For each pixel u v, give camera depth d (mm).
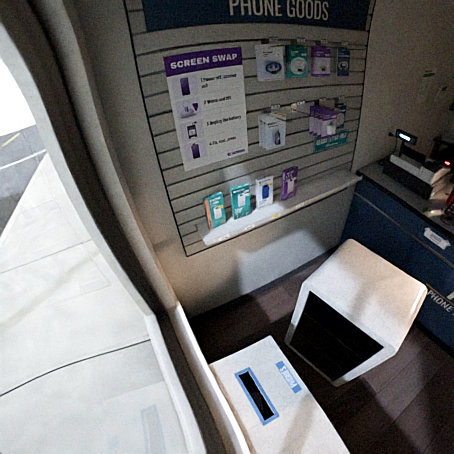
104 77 653
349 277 946
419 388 1101
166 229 1117
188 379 743
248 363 845
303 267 1988
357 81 1099
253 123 987
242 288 1724
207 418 618
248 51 794
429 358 1209
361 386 1158
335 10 801
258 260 1604
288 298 1820
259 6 688
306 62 883
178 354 831
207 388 744
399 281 871
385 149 1626
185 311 1579
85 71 444
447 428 975
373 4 866
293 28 798
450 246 1024
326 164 1347
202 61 751
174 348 853
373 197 1525
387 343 681
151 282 910
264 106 962
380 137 1507
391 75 1215
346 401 1108
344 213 1816
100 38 575
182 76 753
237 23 712
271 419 645
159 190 989
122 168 863
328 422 615
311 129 1131
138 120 793
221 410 669
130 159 859
